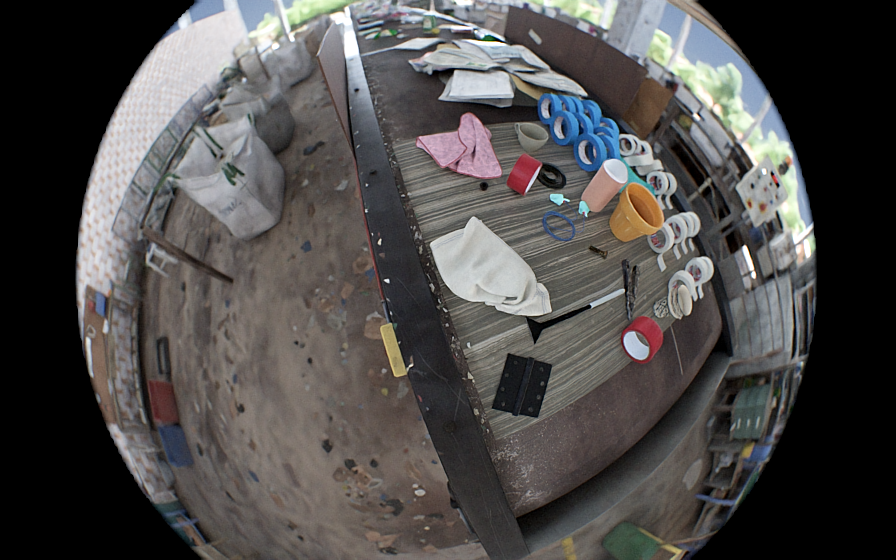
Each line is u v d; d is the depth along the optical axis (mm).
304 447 1000
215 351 1154
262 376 1135
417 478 977
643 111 1319
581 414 385
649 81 1019
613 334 440
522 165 476
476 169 570
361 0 22078
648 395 383
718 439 668
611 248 513
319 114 2037
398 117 677
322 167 1700
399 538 791
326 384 1152
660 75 2335
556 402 397
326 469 960
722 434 625
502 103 660
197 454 752
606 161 428
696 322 438
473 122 619
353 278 1368
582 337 441
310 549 626
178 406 892
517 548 240
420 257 500
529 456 360
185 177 726
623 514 719
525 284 437
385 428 1082
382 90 762
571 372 417
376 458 1015
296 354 1201
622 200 439
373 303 1318
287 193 1617
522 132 605
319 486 906
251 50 2544
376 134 596
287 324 1261
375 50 1025
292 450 981
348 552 682
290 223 1509
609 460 345
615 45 1167
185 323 1200
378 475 975
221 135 1002
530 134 612
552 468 345
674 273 492
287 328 1253
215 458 806
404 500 918
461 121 659
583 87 802
